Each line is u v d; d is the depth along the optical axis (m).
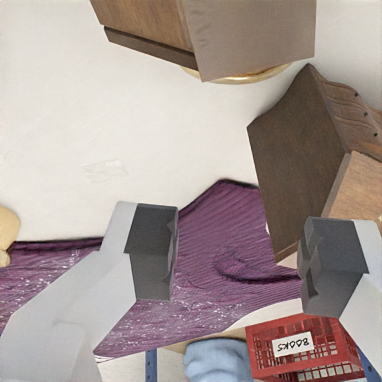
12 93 0.244
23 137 0.276
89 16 0.207
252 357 1.451
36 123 0.266
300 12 0.096
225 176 0.327
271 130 0.252
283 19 0.097
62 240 0.398
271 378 1.516
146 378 1.632
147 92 0.250
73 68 0.232
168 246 0.081
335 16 0.215
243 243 0.413
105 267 0.076
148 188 0.334
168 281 0.087
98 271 0.075
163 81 0.244
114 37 0.131
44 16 0.205
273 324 1.462
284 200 0.223
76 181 0.320
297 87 0.241
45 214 0.357
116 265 0.077
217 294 0.508
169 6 0.103
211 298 0.518
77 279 0.073
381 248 0.080
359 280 0.078
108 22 0.129
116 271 0.078
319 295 0.083
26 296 0.473
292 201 0.217
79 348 0.063
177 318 0.577
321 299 0.084
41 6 0.201
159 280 0.085
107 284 0.077
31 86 0.241
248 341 1.490
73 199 0.341
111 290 0.079
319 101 0.220
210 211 0.342
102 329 0.083
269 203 0.234
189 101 0.258
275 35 0.100
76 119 0.265
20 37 0.214
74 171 0.310
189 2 0.092
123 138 0.283
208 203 0.333
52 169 0.306
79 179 0.319
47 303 0.069
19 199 0.336
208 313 0.568
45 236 0.389
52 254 0.387
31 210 0.351
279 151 0.239
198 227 0.361
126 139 0.284
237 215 0.351
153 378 1.622
